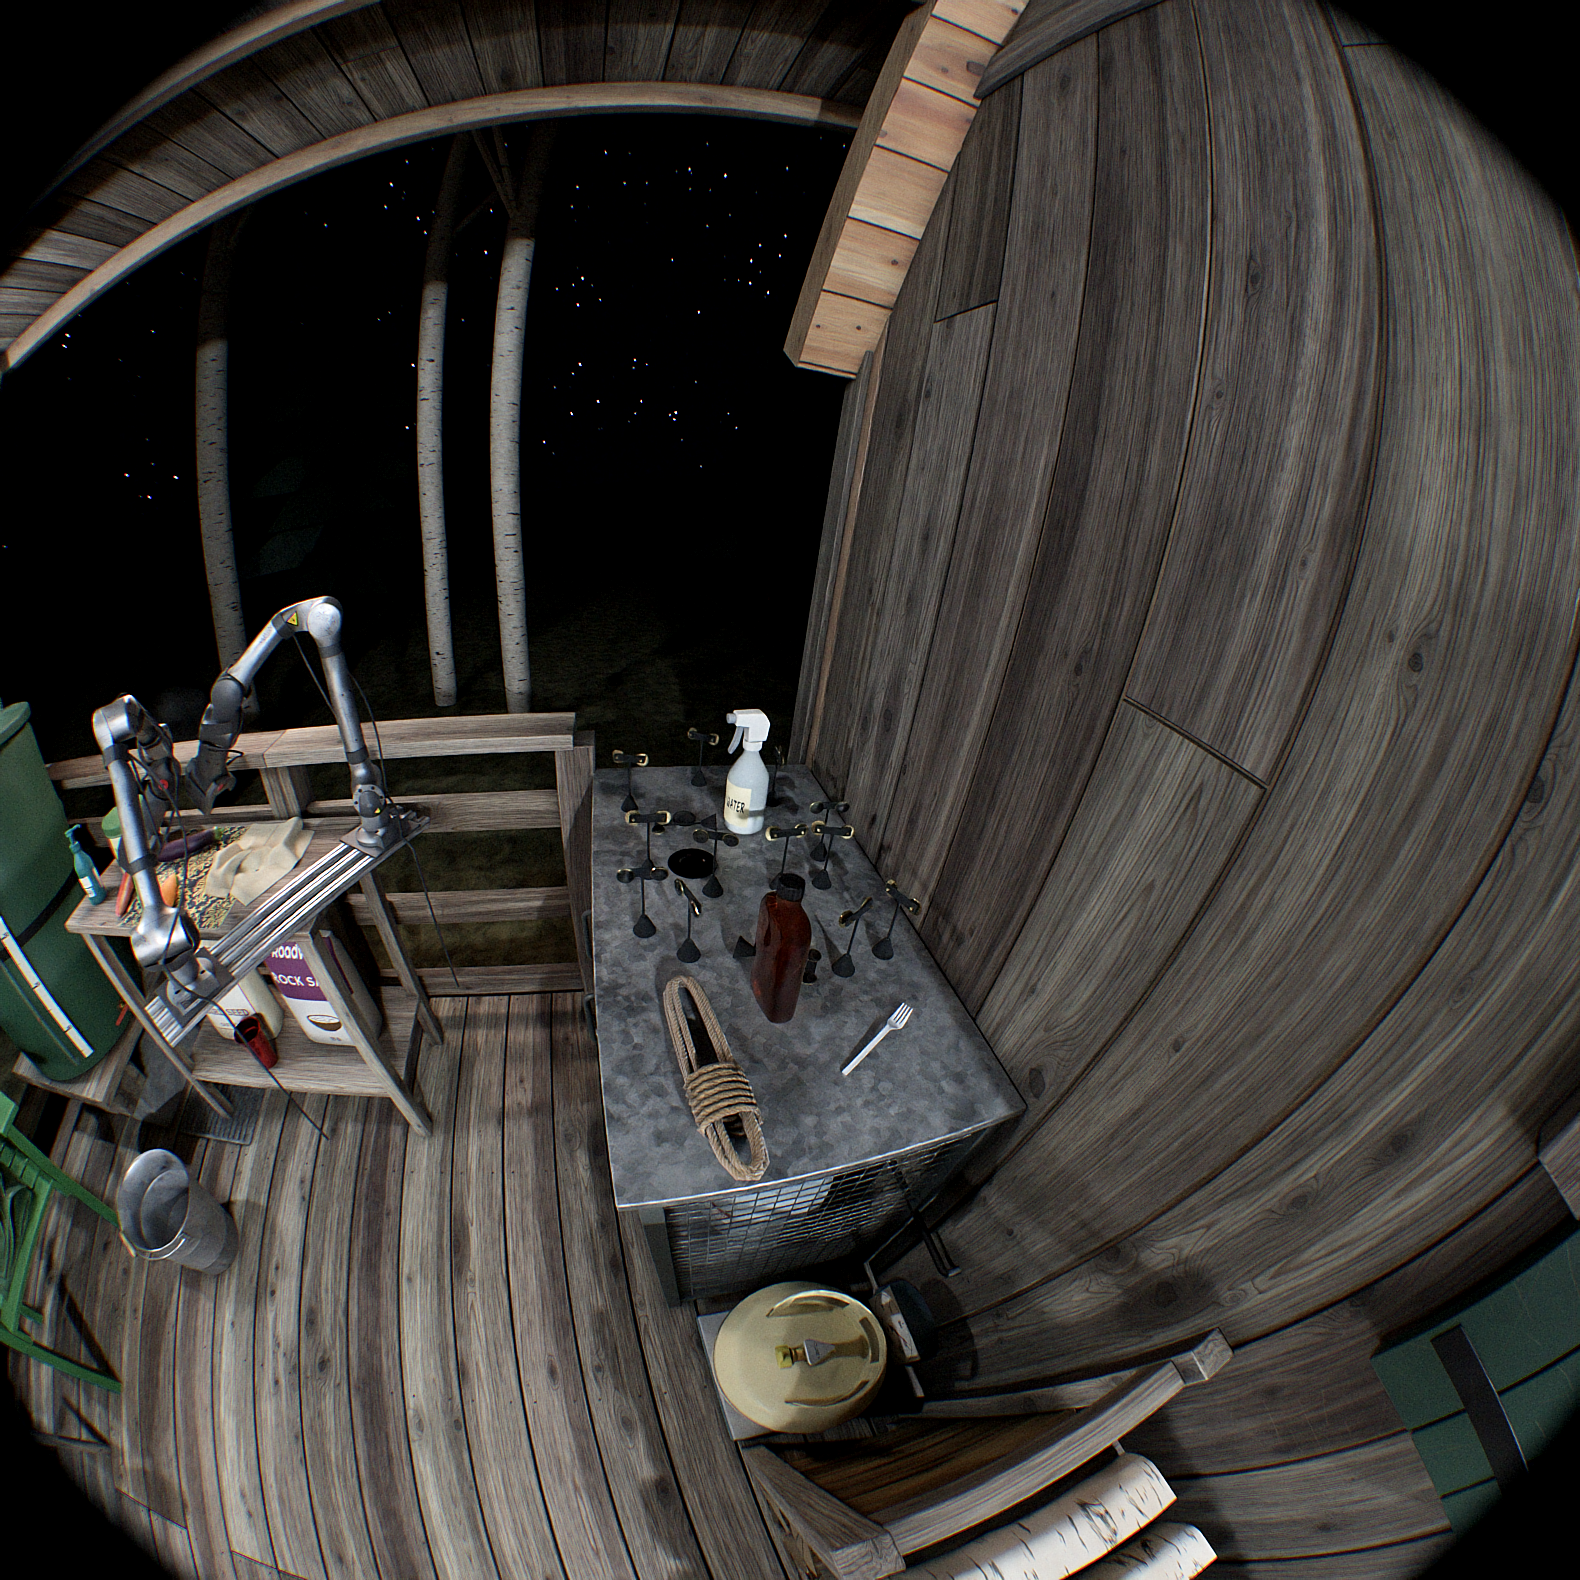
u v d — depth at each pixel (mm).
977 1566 163
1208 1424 238
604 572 9327
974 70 296
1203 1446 224
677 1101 590
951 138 445
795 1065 660
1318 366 207
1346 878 280
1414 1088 199
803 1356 605
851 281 735
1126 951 502
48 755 1917
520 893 1359
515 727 1117
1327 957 292
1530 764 134
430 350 2209
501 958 1762
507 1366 708
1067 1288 509
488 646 4790
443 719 1112
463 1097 1278
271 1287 608
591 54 308
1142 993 480
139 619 6540
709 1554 409
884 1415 741
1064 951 591
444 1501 361
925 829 882
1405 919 229
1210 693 398
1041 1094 612
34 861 433
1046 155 333
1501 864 157
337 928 1186
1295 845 325
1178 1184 396
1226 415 311
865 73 444
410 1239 890
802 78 475
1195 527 380
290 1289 633
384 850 902
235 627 2136
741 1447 655
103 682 3355
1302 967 313
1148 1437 296
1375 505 210
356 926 1271
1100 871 539
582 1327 842
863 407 953
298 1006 970
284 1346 501
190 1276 485
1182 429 359
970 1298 702
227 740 627
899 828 963
